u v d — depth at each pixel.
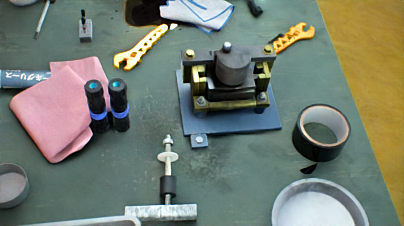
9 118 0.859
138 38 0.990
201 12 1.033
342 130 0.858
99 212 0.771
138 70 0.942
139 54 0.954
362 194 0.822
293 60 0.985
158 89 0.919
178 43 0.990
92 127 0.860
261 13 1.057
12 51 0.947
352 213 0.778
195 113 0.872
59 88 0.890
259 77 0.847
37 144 0.817
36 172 0.803
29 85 0.885
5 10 1.009
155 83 0.927
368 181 0.837
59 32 0.984
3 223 0.750
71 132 0.820
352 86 2.000
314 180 0.789
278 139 0.873
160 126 0.872
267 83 0.862
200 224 0.771
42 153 0.812
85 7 1.030
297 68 0.974
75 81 0.901
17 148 0.826
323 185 0.791
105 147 0.839
